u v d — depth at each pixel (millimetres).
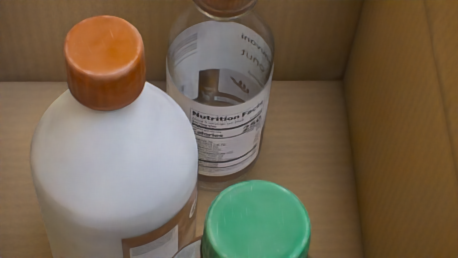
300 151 705
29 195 676
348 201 685
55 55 698
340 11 667
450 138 458
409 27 532
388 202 585
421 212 511
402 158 549
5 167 686
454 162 452
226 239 343
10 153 692
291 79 736
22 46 687
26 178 683
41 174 474
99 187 459
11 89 721
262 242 343
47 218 504
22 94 719
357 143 680
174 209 487
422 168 508
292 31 683
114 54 414
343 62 719
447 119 463
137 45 417
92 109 435
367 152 645
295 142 709
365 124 650
